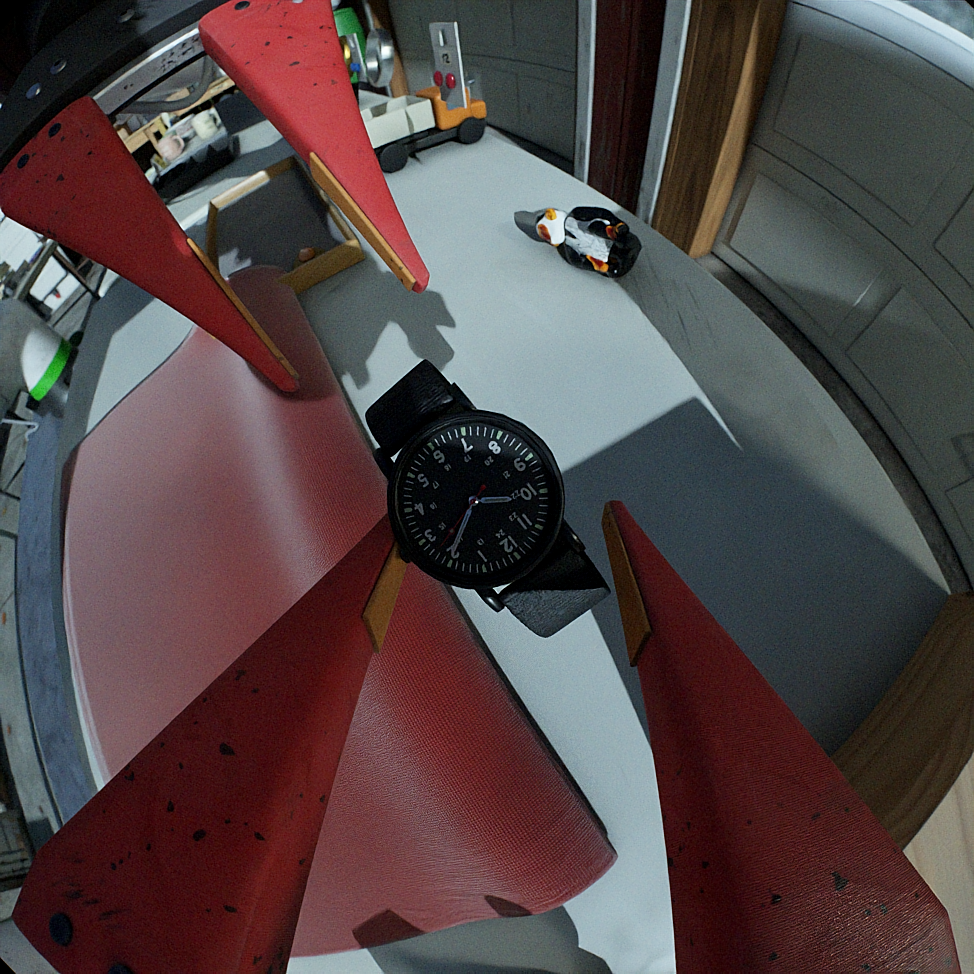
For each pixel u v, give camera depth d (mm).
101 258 50
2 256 1352
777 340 254
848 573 189
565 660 194
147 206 51
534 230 316
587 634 198
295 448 218
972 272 417
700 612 65
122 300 399
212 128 794
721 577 200
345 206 74
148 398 290
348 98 61
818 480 212
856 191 610
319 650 56
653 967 113
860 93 381
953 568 768
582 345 262
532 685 191
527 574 83
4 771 687
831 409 229
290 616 62
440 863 145
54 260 1838
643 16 596
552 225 272
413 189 369
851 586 186
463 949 131
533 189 347
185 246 59
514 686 191
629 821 158
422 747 158
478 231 322
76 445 289
